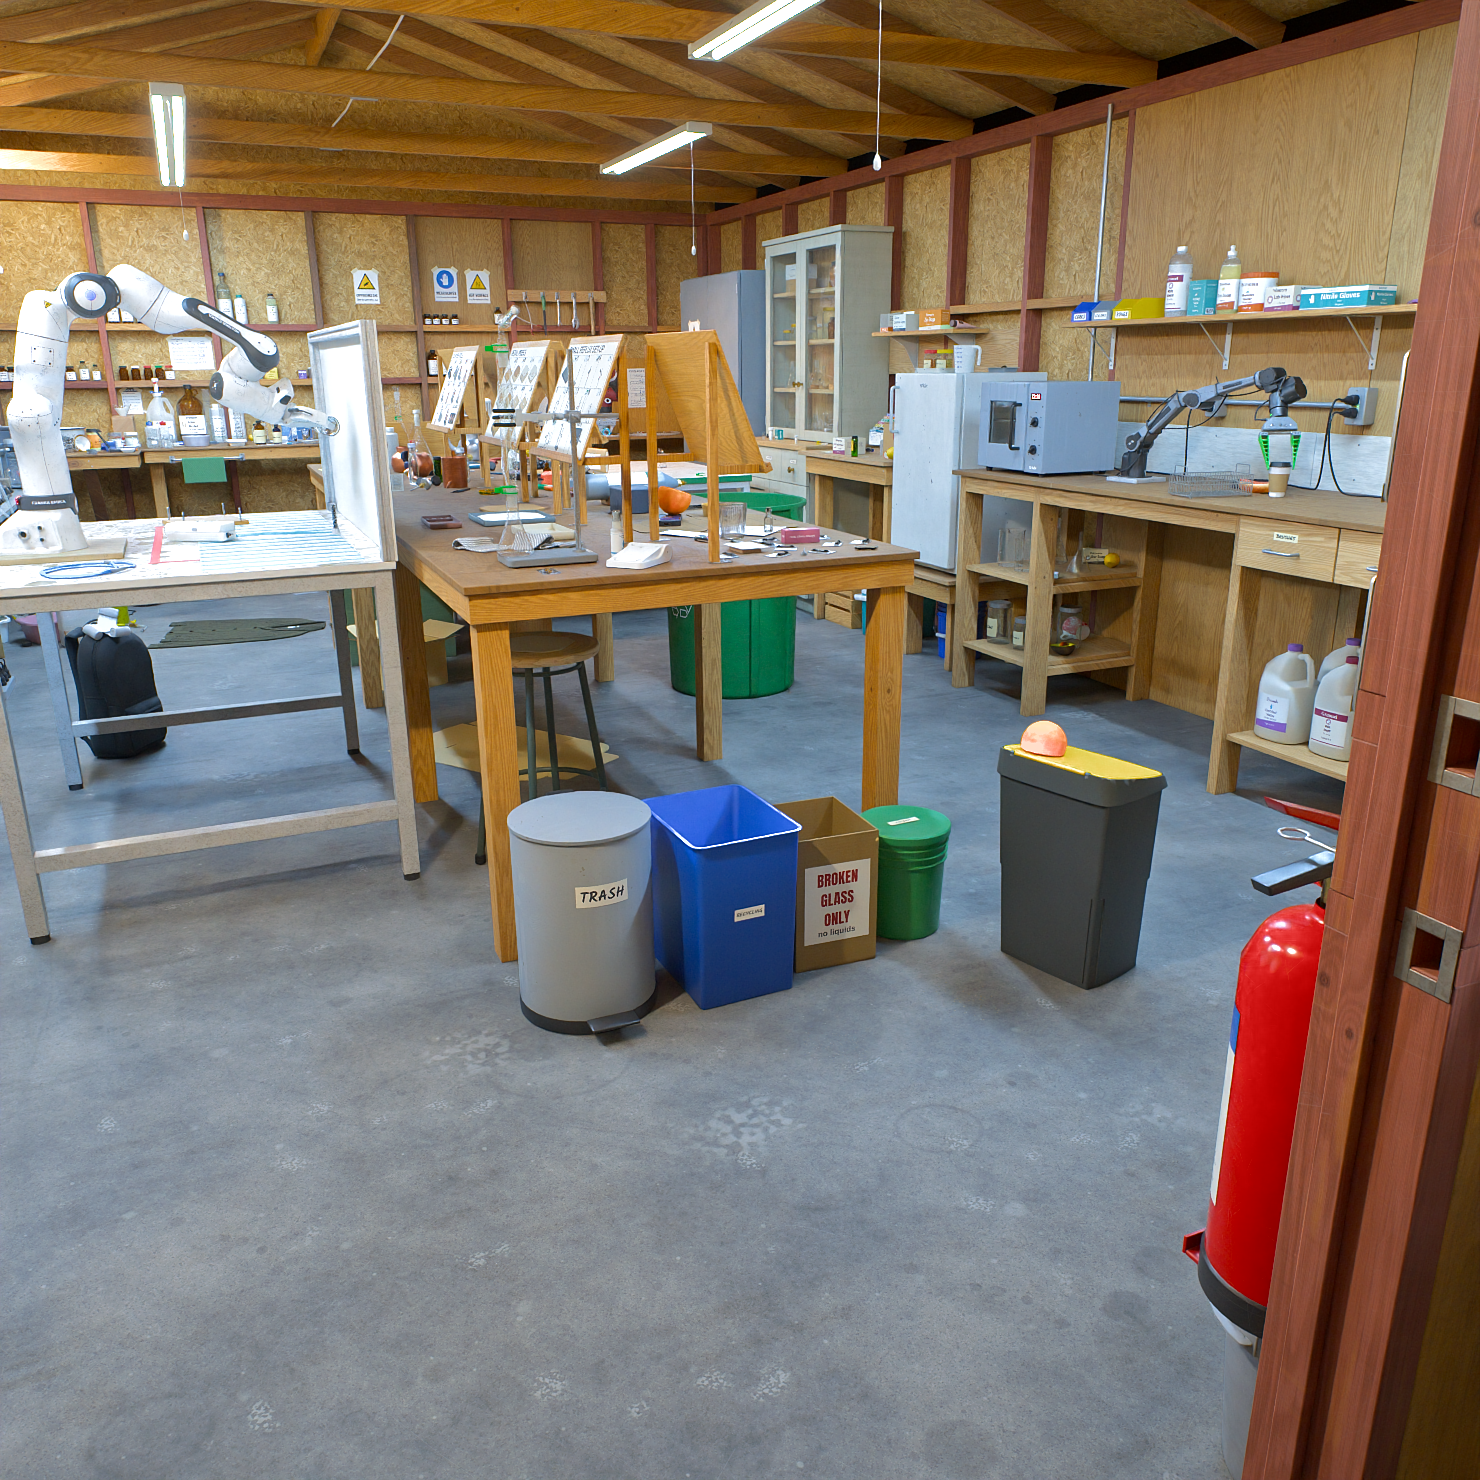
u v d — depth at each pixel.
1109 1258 1.850
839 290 6.171
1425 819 0.762
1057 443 4.467
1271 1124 1.032
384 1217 1.953
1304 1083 0.880
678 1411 1.587
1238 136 4.146
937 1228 1.917
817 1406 1.592
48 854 2.853
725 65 5.723
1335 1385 0.890
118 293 2.997
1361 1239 0.851
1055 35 4.389
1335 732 3.480
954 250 5.753
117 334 7.164
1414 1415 0.883
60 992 2.668
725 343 7.167
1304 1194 0.894
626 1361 1.667
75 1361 1.675
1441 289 0.708
